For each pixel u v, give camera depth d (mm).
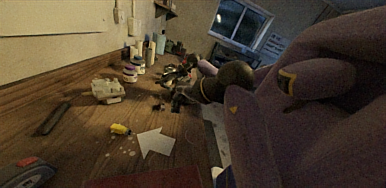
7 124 277
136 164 303
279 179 147
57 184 227
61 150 272
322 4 2056
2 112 285
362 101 219
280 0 1983
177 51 1759
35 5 288
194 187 304
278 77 247
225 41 2328
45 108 340
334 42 205
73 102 389
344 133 142
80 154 279
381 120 114
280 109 282
